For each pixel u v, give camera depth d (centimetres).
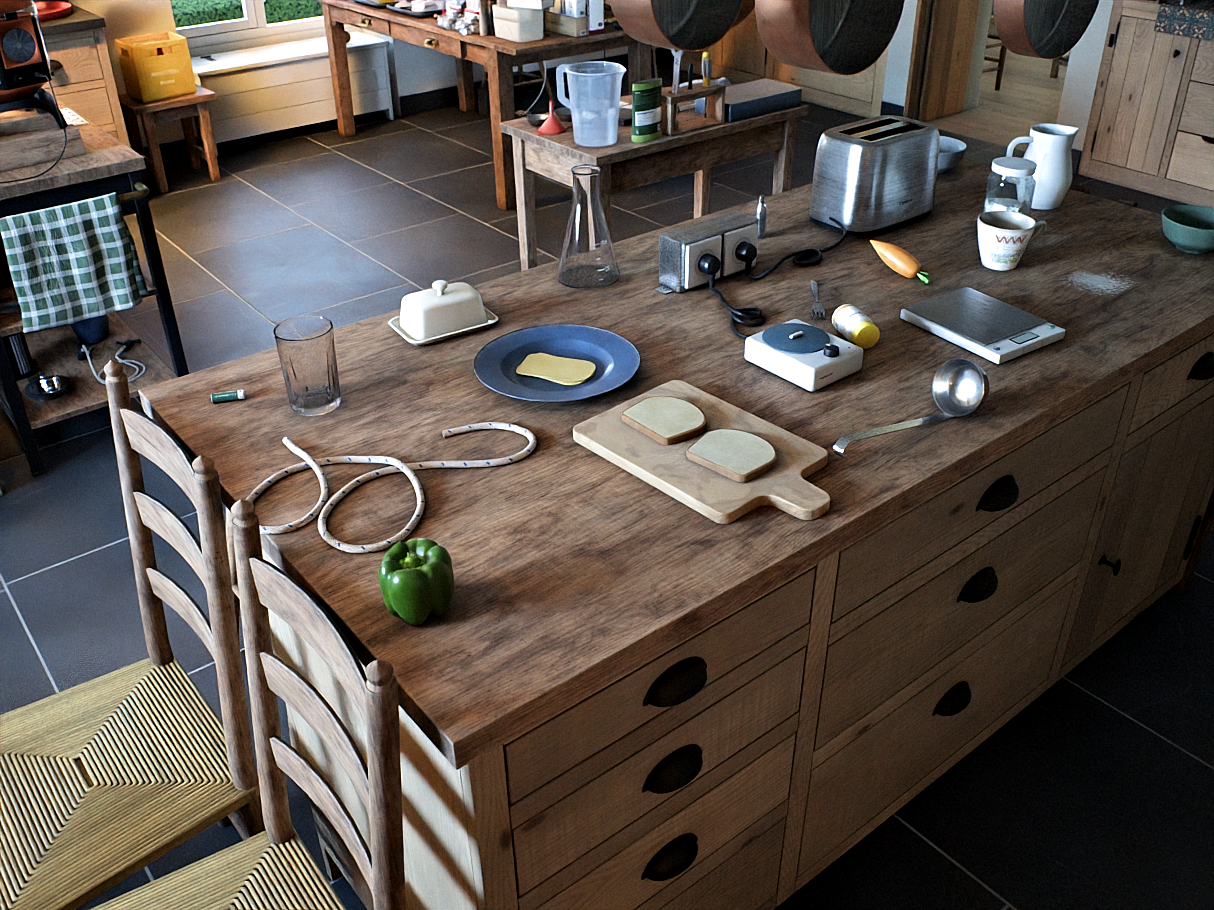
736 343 181.0
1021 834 206.1
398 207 514.7
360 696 113.2
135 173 300.5
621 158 316.7
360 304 419.8
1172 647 249.6
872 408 162.0
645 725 132.9
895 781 192.4
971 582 176.1
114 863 150.5
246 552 129.6
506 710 110.5
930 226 226.9
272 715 142.4
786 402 163.9
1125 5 498.0
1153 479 212.9
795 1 124.4
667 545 133.9
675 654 130.5
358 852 129.0
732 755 150.4
